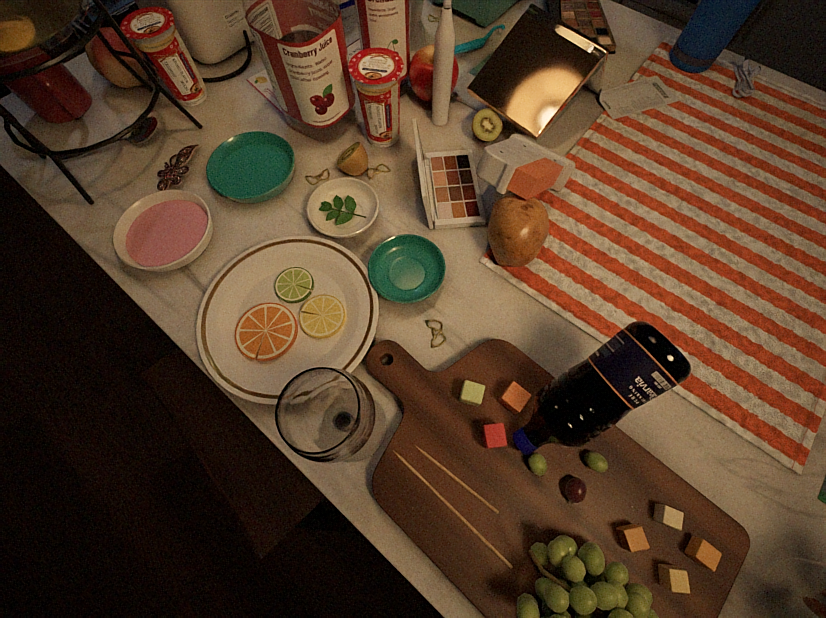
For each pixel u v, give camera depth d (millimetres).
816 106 581
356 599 1081
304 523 707
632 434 396
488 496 357
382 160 545
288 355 424
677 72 612
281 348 421
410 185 526
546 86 497
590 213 502
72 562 1118
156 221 491
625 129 562
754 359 423
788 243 483
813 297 453
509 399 372
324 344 429
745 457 386
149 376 674
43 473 1214
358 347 415
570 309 447
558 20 493
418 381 400
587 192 516
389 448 374
